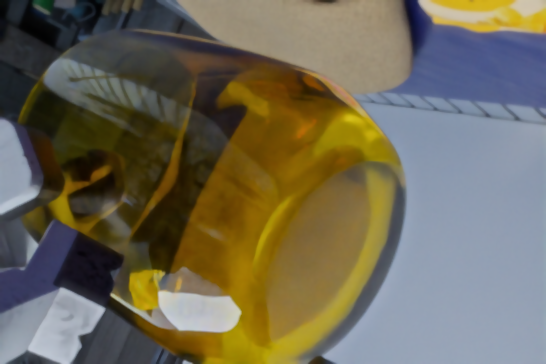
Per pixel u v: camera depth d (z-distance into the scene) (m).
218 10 0.624
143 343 1.608
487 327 0.638
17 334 0.096
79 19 2.838
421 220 0.752
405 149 0.810
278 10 0.510
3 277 0.090
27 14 5.466
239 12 0.599
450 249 0.705
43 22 5.547
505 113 0.681
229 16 0.627
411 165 0.793
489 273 0.655
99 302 0.098
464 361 0.648
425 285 0.718
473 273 0.671
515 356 0.605
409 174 0.791
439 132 0.772
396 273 0.759
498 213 0.669
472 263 0.676
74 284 0.098
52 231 0.103
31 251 0.192
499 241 0.657
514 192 0.661
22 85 5.640
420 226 0.751
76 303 0.098
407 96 0.786
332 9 0.469
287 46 0.606
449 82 0.664
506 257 0.645
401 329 0.726
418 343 0.701
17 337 0.097
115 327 1.776
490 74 0.592
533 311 0.604
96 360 1.812
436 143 0.770
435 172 0.758
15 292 0.089
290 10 0.495
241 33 0.666
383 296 0.764
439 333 0.683
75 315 0.100
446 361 0.665
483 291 0.655
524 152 0.666
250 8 0.567
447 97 0.716
